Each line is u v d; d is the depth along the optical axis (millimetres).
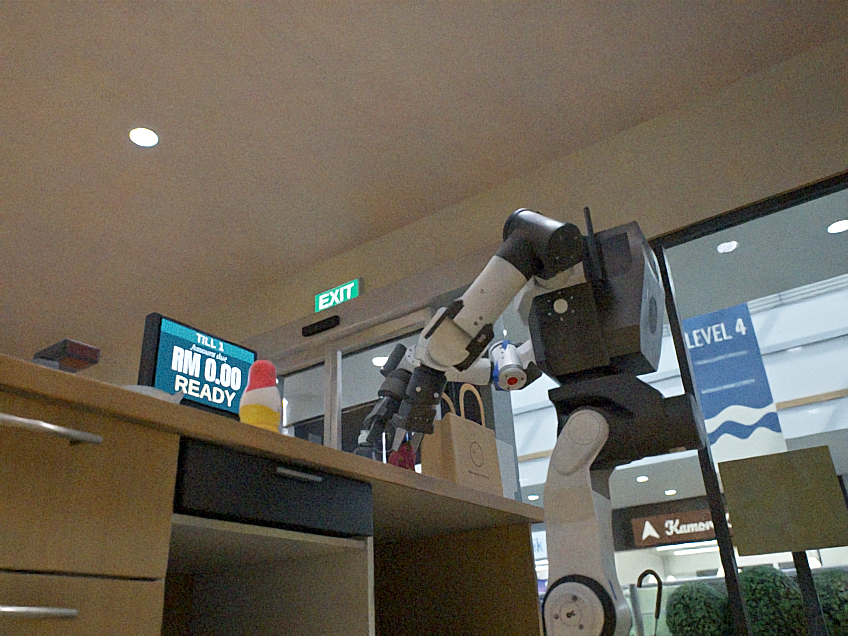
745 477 2818
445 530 2229
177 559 1560
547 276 1463
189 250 4280
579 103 3265
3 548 918
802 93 2982
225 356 1767
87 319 5062
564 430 1475
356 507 1498
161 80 3036
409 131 3392
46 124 3251
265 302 4674
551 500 1451
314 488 1412
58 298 4762
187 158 3507
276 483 1334
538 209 3600
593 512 1416
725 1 2780
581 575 1381
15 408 982
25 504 956
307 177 3683
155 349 1609
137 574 1057
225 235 4147
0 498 933
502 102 3239
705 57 3041
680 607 4368
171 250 4272
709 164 3127
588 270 1535
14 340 5330
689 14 2830
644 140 3363
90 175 3597
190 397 1644
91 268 4425
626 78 3134
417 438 1800
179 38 2838
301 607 1576
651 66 3075
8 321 5041
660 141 3310
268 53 2925
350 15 2769
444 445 2042
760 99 3085
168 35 2822
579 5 2770
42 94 3082
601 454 1442
